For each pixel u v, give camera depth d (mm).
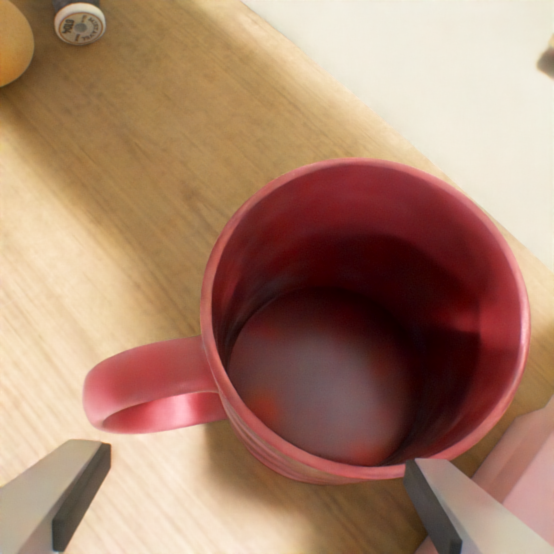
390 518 220
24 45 256
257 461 225
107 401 154
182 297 246
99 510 217
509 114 222
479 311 173
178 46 288
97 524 216
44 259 249
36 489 96
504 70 209
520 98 213
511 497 166
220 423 230
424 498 108
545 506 166
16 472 221
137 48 287
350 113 278
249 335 238
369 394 231
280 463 166
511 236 260
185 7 297
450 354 201
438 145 270
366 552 216
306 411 228
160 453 225
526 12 185
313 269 229
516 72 206
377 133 275
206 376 152
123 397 151
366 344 238
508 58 204
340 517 220
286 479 224
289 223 181
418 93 256
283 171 266
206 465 224
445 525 96
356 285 241
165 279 248
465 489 108
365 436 226
